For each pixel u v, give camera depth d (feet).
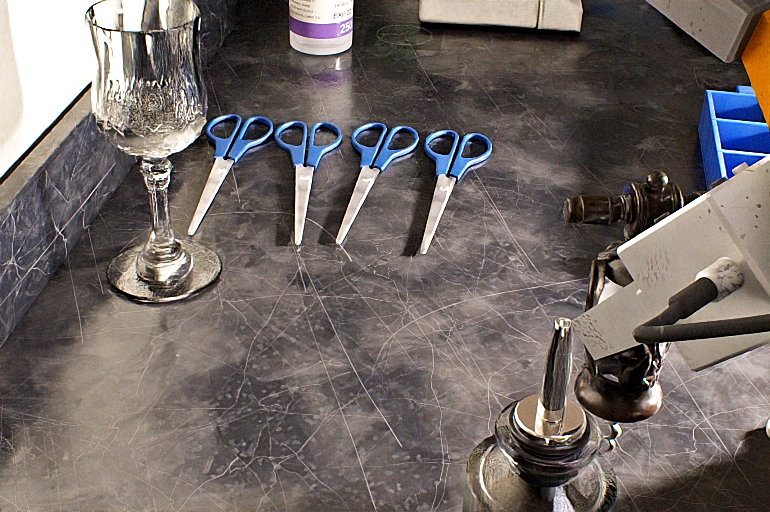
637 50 3.311
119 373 1.927
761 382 1.964
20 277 2.021
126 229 2.338
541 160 2.674
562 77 3.116
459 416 1.859
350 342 2.025
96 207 2.362
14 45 2.041
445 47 3.281
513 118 2.873
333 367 1.961
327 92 2.975
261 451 1.770
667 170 2.650
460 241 2.341
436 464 1.757
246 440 1.791
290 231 2.353
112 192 2.449
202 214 2.381
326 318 2.087
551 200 2.506
